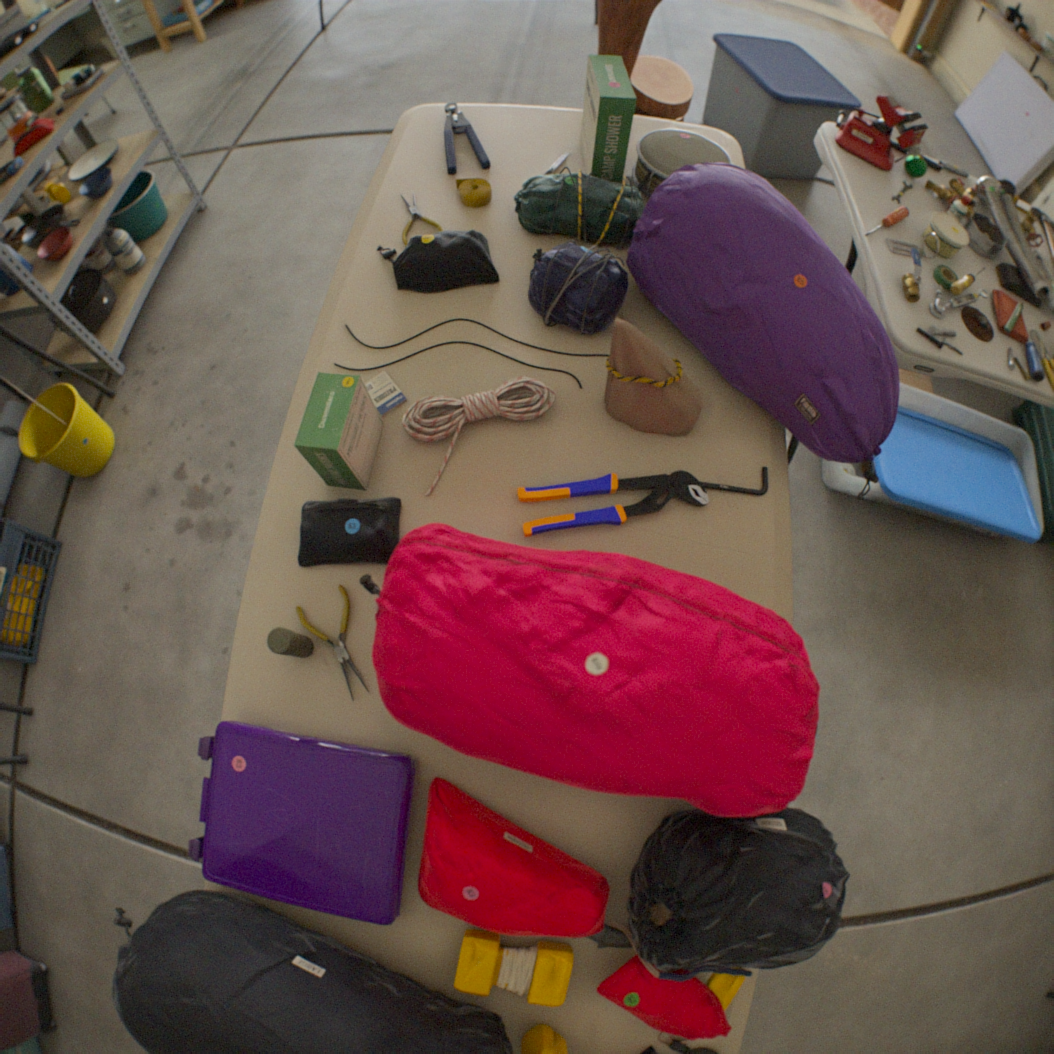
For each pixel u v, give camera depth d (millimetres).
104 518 1522
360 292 836
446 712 498
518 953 555
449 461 751
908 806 1267
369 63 2212
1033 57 1406
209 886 602
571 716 455
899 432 1463
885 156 936
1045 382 804
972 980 1076
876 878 1215
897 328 823
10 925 1065
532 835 601
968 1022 1022
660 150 824
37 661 1393
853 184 936
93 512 1529
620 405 728
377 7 2471
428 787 636
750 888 469
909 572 1455
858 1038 1063
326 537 678
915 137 834
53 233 1266
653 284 744
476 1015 510
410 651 496
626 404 715
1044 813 1220
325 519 684
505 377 786
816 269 596
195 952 427
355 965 509
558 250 729
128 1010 371
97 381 1555
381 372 785
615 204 790
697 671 451
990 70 1788
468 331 810
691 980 516
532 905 517
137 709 1361
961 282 814
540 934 531
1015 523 1316
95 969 1121
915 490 1345
